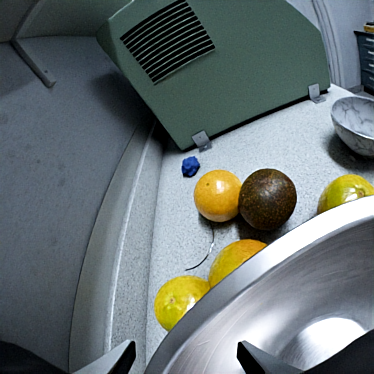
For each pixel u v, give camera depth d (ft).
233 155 1.077
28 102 0.483
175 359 0.190
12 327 0.171
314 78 0.837
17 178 0.408
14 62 0.356
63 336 0.315
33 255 0.384
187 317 0.239
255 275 0.232
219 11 0.589
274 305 0.368
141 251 0.860
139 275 0.765
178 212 1.024
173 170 1.358
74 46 0.853
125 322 0.540
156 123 1.791
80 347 0.332
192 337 0.210
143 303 0.690
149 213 1.075
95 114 0.974
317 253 0.262
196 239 0.830
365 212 0.166
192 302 0.414
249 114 1.140
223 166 1.064
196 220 0.909
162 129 1.894
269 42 0.710
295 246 0.222
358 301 0.240
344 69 3.141
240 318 0.339
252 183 0.517
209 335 0.262
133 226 0.887
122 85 1.476
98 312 0.500
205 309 0.235
